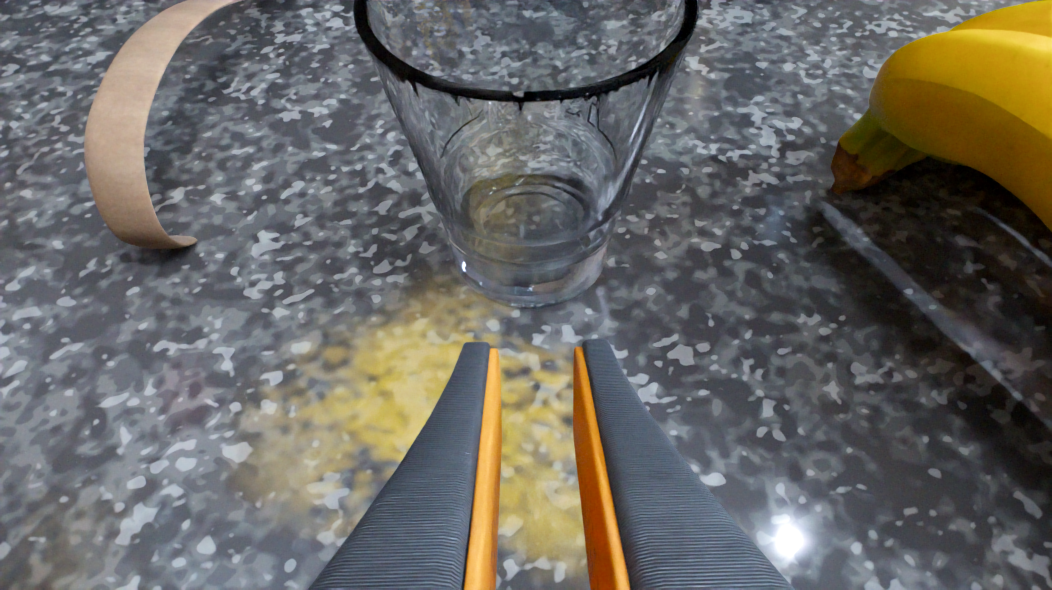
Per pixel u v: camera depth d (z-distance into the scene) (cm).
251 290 24.0
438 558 5.4
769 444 20.6
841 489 19.7
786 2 35.6
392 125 29.5
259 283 24.2
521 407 21.3
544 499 19.5
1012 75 17.6
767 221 26.2
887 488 19.8
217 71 31.8
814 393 21.6
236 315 23.4
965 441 20.7
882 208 26.6
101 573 18.2
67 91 30.8
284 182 27.3
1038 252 25.3
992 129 18.1
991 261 25.0
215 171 27.7
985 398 21.6
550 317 23.4
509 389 21.7
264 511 19.3
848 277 24.5
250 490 19.6
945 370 22.2
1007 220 26.2
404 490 6.3
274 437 20.6
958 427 20.9
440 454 6.8
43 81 31.3
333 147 28.6
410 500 6.2
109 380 21.8
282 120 29.7
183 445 20.5
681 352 22.5
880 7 35.4
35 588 18.0
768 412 21.2
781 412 21.2
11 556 18.5
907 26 34.3
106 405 21.3
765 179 27.6
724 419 21.1
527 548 18.7
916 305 23.8
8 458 20.2
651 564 5.4
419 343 22.7
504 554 18.6
